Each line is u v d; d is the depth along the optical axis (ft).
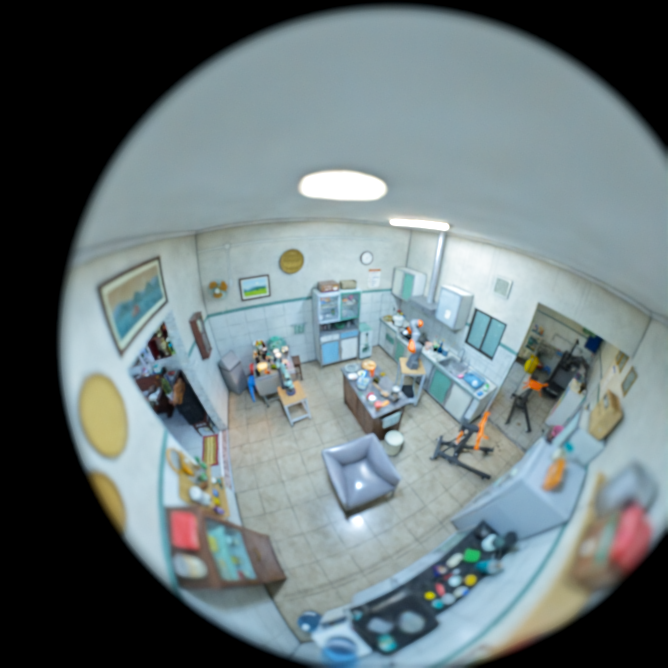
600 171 0.360
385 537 5.350
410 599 1.758
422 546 5.040
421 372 10.796
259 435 8.364
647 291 1.591
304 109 0.461
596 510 1.150
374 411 8.168
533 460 3.837
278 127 0.573
